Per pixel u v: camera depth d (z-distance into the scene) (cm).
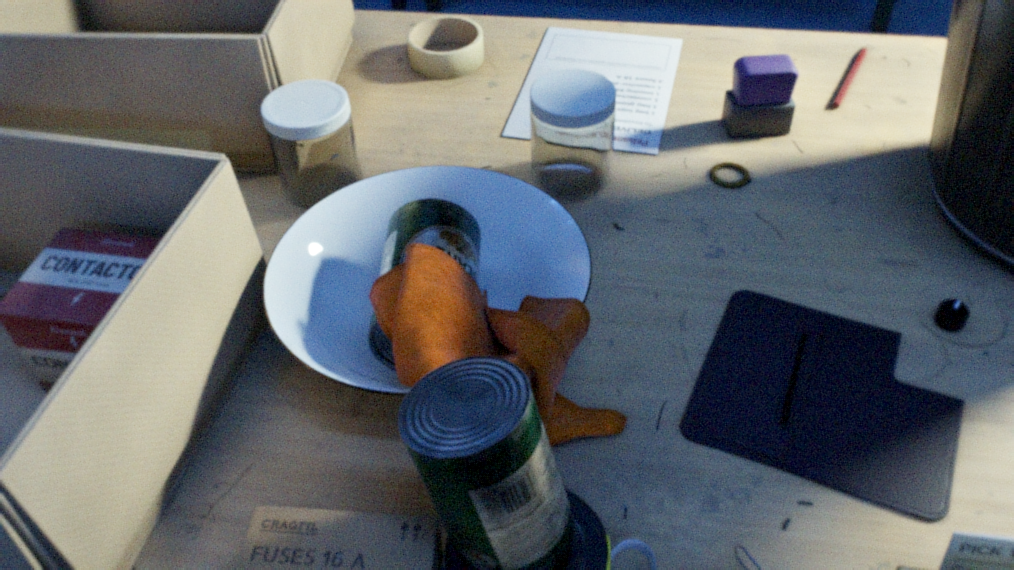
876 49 95.3
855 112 87.3
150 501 55.0
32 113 80.4
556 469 49.3
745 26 264.4
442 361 54.6
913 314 68.3
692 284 71.4
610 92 74.6
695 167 82.0
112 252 62.4
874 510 56.6
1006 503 56.6
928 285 70.4
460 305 59.0
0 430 63.0
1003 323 67.3
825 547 55.0
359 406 63.9
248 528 52.8
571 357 66.5
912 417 61.2
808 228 75.6
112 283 60.1
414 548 51.4
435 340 55.8
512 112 88.9
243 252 63.0
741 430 60.5
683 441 60.9
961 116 67.3
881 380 63.6
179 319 56.1
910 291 70.0
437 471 44.7
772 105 82.7
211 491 59.3
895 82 90.8
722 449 60.0
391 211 71.0
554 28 100.3
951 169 70.7
